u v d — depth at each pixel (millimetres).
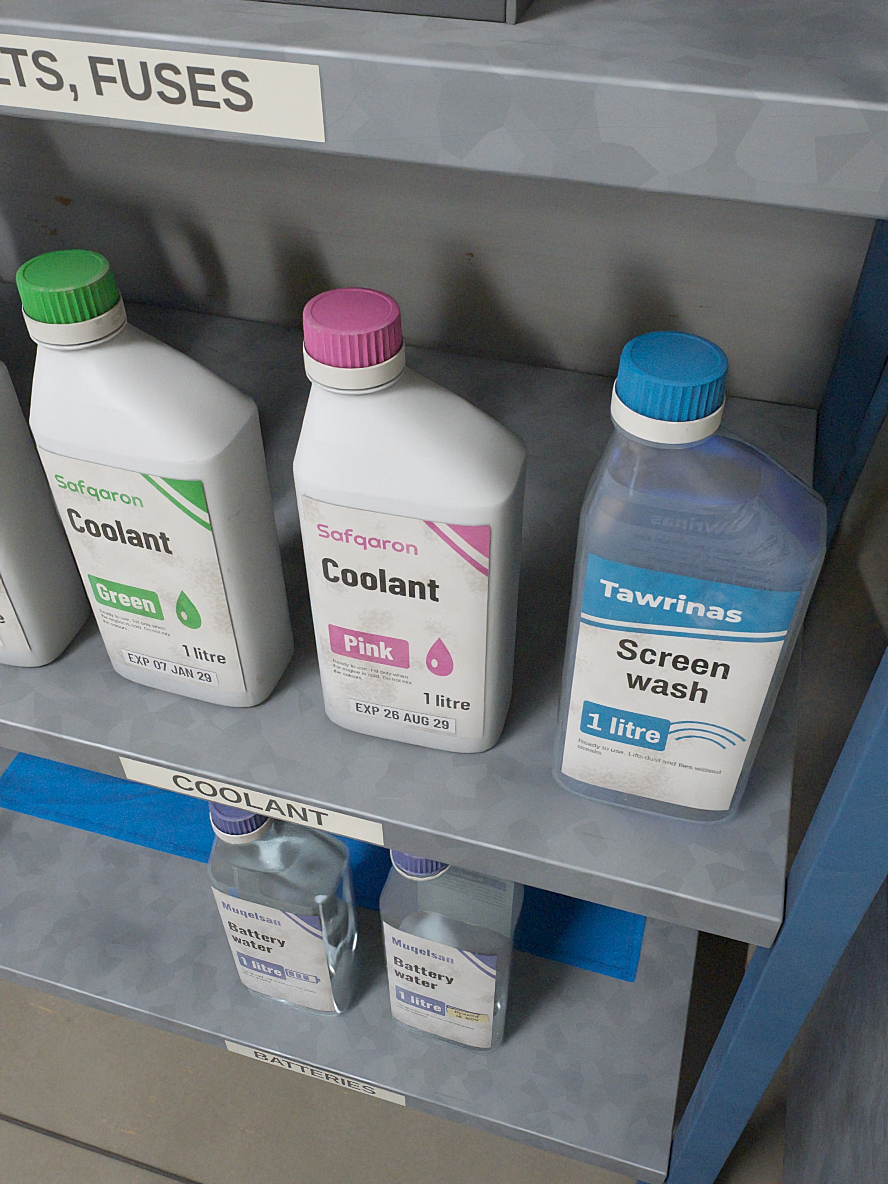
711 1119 651
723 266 745
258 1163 858
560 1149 763
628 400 379
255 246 846
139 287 908
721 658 431
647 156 264
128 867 916
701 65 260
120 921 879
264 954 763
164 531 483
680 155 262
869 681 879
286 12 293
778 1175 852
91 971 847
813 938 482
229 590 507
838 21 287
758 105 249
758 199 264
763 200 264
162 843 933
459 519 434
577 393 798
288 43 273
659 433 377
